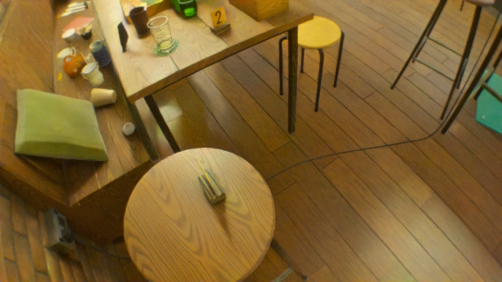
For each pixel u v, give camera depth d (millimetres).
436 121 1525
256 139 1556
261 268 1143
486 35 2054
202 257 477
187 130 1634
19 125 784
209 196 527
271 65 1919
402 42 2001
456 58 1863
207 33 915
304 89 1756
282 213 1290
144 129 1078
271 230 502
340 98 1689
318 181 1373
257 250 479
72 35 1555
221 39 887
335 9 2334
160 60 850
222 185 564
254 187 556
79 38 1613
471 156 1356
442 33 2068
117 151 1023
